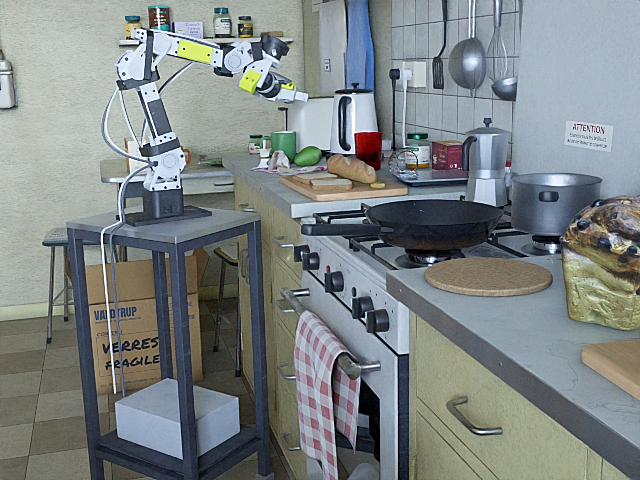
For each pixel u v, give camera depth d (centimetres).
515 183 143.3
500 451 96.8
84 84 374.1
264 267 234.1
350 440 143.1
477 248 150.1
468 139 163.6
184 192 335.0
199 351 305.1
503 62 204.5
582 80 161.1
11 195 375.5
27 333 366.4
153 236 182.6
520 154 185.5
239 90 394.2
